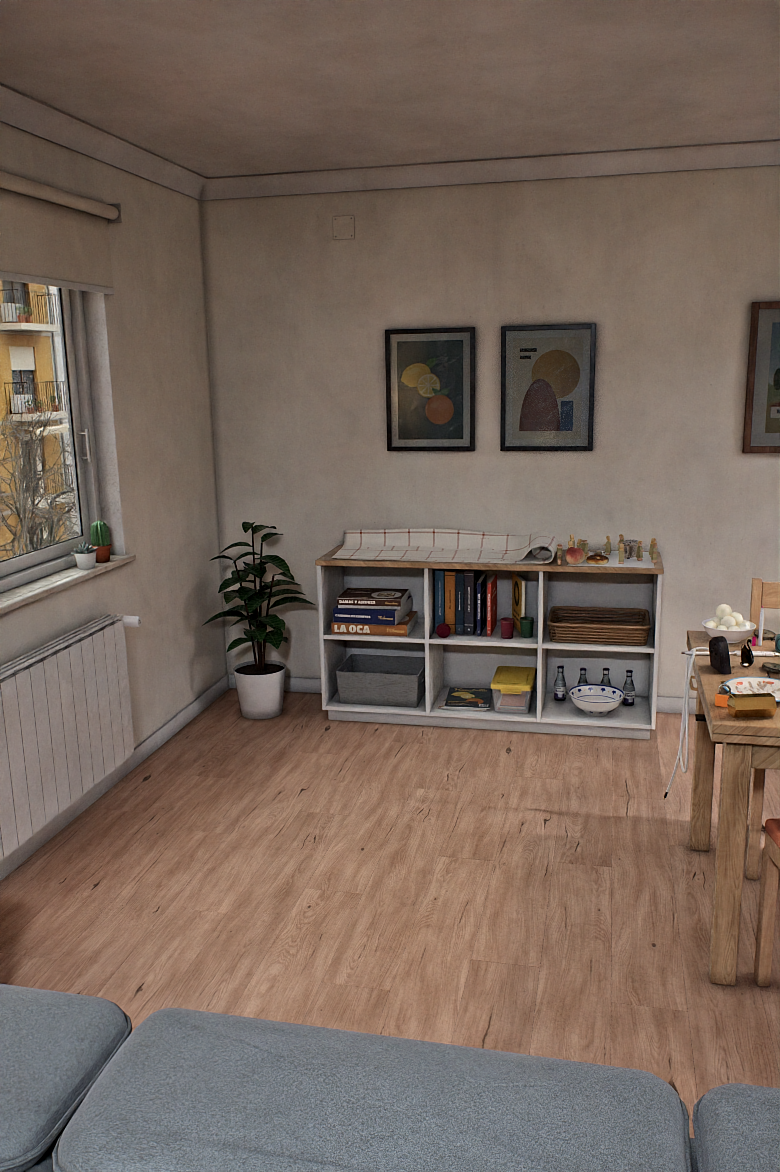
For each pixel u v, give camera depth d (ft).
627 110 11.386
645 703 14.961
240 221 15.088
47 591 11.163
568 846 11.097
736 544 14.528
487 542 14.973
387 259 14.725
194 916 9.821
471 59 9.384
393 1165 3.449
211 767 13.517
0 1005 4.339
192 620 15.381
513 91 10.505
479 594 14.496
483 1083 3.786
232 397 15.752
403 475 15.415
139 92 10.263
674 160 13.501
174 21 8.211
